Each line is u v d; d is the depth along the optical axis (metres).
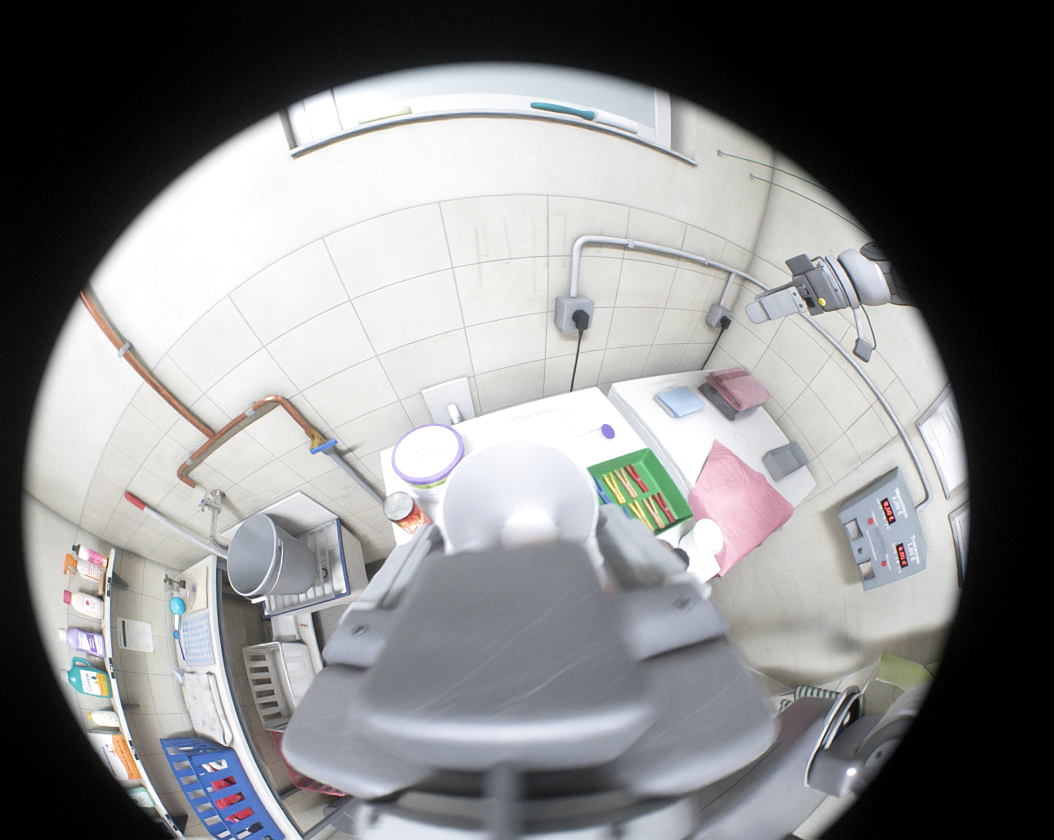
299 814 0.464
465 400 0.679
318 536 0.927
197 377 0.276
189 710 0.392
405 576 0.097
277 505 0.739
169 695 0.344
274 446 0.553
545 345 0.594
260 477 0.614
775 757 0.065
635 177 0.158
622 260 0.378
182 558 0.692
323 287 0.290
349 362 0.461
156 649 0.408
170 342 0.172
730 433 0.555
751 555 0.883
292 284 0.253
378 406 0.604
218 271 0.140
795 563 0.623
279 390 0.432
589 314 0.483
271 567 0.599
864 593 0.263
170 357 0.193
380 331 0.427
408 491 0.557
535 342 0.577
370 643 0.054
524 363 0.633
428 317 0.438
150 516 0.424
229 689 0.511
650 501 0.484
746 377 0.535
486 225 0.278
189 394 0.289
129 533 0.380
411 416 0.678
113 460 0.197
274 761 0.660
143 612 0.417
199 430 0.354
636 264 0.387
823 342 0.248
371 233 0.234
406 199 0.194
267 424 0.487
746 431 0.555
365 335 0.421
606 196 0.221
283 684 1.070
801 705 0.098
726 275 0.381
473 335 0.514
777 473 0.461
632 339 0.627
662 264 0.381
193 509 0.544
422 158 0.120
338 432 0.621
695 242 0.297
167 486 0.410
